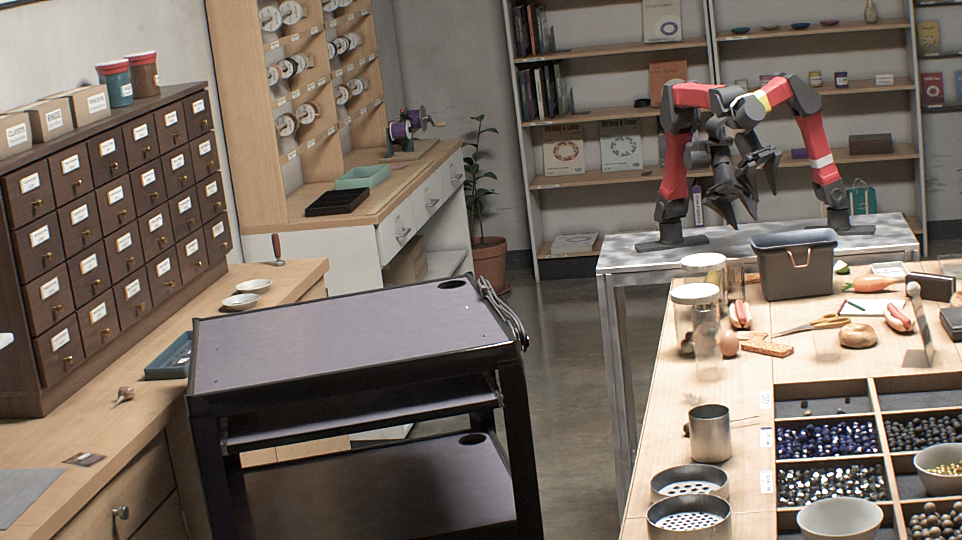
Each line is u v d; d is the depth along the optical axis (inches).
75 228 127.46
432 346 108.05
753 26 265.28
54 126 128.27
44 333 120.60
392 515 114.50
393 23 279.47
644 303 254.05
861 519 82.56
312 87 203.37
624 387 157.67
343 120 217.40
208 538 128.47
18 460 111.36
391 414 104.67
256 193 189.52
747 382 108.13
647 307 251.41
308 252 190.33
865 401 104.51
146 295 141.72
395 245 194.93
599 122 276.73
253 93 185.59
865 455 91.38
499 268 270.46
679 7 262.63
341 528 113.19
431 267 235.86
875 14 252.46
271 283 155.55
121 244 136.74
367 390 105.07
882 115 264.60
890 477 87.33
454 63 280.31
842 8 260.52
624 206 280.83
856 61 262.80
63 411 122.62
